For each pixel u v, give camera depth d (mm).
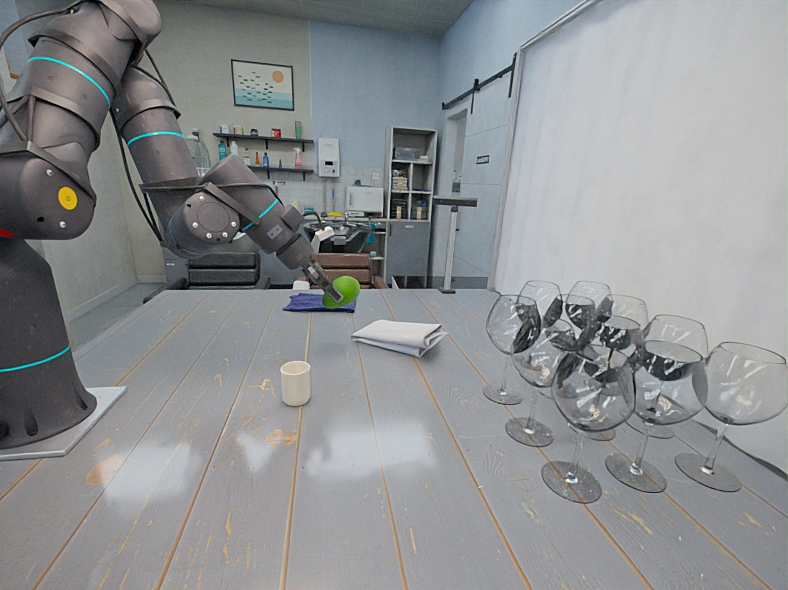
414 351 921
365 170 4660
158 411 670
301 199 4612
